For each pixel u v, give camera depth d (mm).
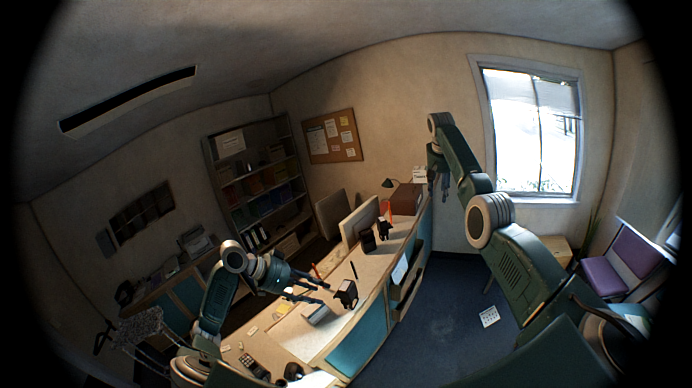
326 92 2074
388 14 854
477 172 324
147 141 1127
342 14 835
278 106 2614
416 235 1389
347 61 1758
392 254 839
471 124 1333
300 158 2747
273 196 2690
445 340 969
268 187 2489
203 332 247
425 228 1646
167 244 1397
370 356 968
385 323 1071
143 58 248
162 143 1344
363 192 2337
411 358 928
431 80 1387
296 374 483
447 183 563
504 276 169
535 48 436
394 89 1635
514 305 120
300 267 2490
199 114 1754
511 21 374
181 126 1556
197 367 64
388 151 1949
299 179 2883
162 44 291
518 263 143
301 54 1476
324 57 1727
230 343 648
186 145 1665
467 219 303
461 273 1644
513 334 555
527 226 1173
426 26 999
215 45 679
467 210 308
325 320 559
